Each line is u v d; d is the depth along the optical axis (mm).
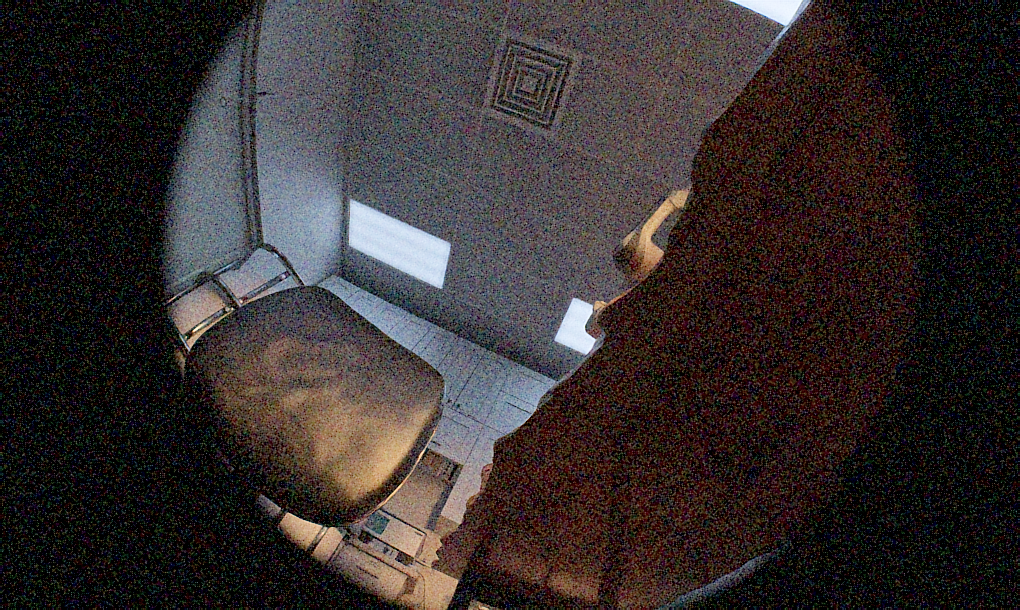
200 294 873
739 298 270
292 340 515
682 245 265
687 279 275
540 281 3077
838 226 226
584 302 3039
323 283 3372
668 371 318
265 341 482
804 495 345
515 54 2335
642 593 559
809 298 253
